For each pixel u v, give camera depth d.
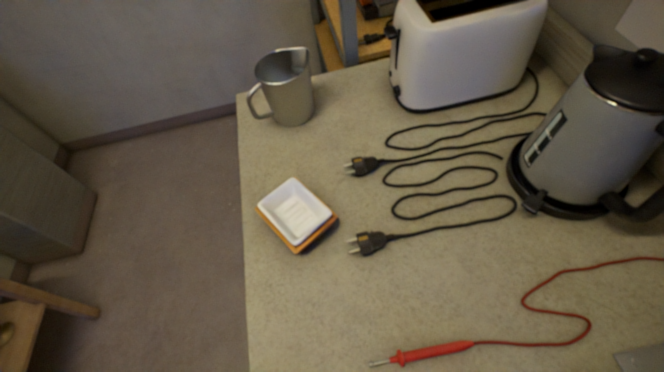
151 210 1.798
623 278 0.477
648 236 0.504
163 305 1.489
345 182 0.637
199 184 1.853
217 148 1.990
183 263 1.592
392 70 0.720
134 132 2.113
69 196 1.700
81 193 1.787
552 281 0.488
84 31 1.566
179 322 1.436
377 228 0.574
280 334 0.499
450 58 0.595
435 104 0.683
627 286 0.470
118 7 1.510
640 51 0.390
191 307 1.466
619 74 0.400
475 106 0.699
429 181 0.605
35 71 1.678
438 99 0.673
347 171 0.627
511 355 0.444
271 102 0.684
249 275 0.559
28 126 1.878
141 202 1.839
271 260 0.568
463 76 0.634
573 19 0.677
